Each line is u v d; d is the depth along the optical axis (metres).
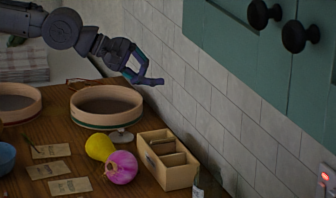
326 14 0.707
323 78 0.727
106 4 2.371
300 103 0.774
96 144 1.769
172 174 1.667
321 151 1.291
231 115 1.610
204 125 1.755
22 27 1.148
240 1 0.885
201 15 0.976
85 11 2.616
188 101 1.826
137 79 1.182
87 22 2.611
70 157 1.815
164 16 1.898
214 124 1.700
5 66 2.346
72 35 1.143
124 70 1.185
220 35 0.931
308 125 0.765
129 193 1.670
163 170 1.669
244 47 0.875
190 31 1.017
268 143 1.469
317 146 1.301
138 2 2.067
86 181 1.708
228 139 1.641
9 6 1.147
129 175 1.668
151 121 2.008
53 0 2.909
